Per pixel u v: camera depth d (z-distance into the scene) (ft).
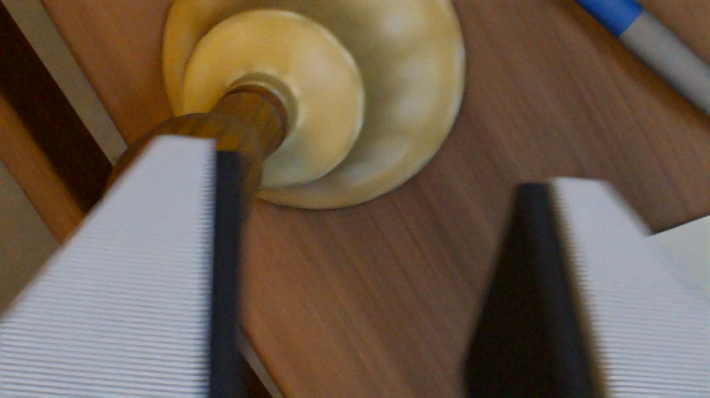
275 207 1.314
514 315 0.258
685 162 1.239
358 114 1.098
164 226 0.235
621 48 1.220
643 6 1.207
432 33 1.211
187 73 1.107
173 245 0.231
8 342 0.207
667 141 1.236
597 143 1.247
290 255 1.324
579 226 0.255
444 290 1.309
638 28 1.178
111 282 0.222
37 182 1.670
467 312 1.311
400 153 1.238
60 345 0.209
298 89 1.073
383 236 1.304
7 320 0.211
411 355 1.332
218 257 0.235
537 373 0.240
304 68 1.077
